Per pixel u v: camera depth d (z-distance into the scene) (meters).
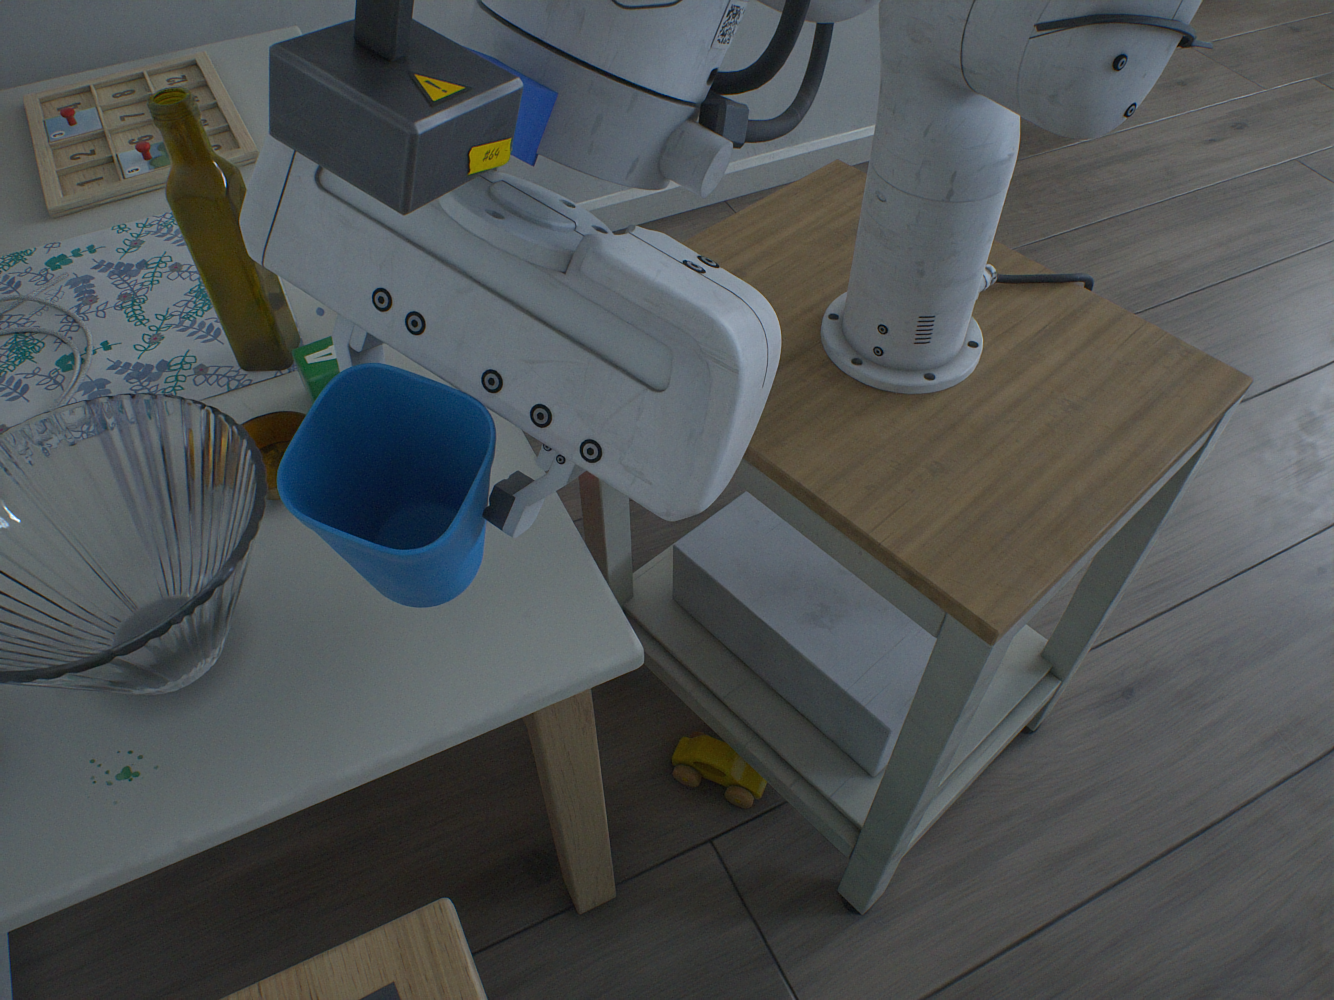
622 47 0.265
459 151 0.223
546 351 0.320
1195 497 1.402
